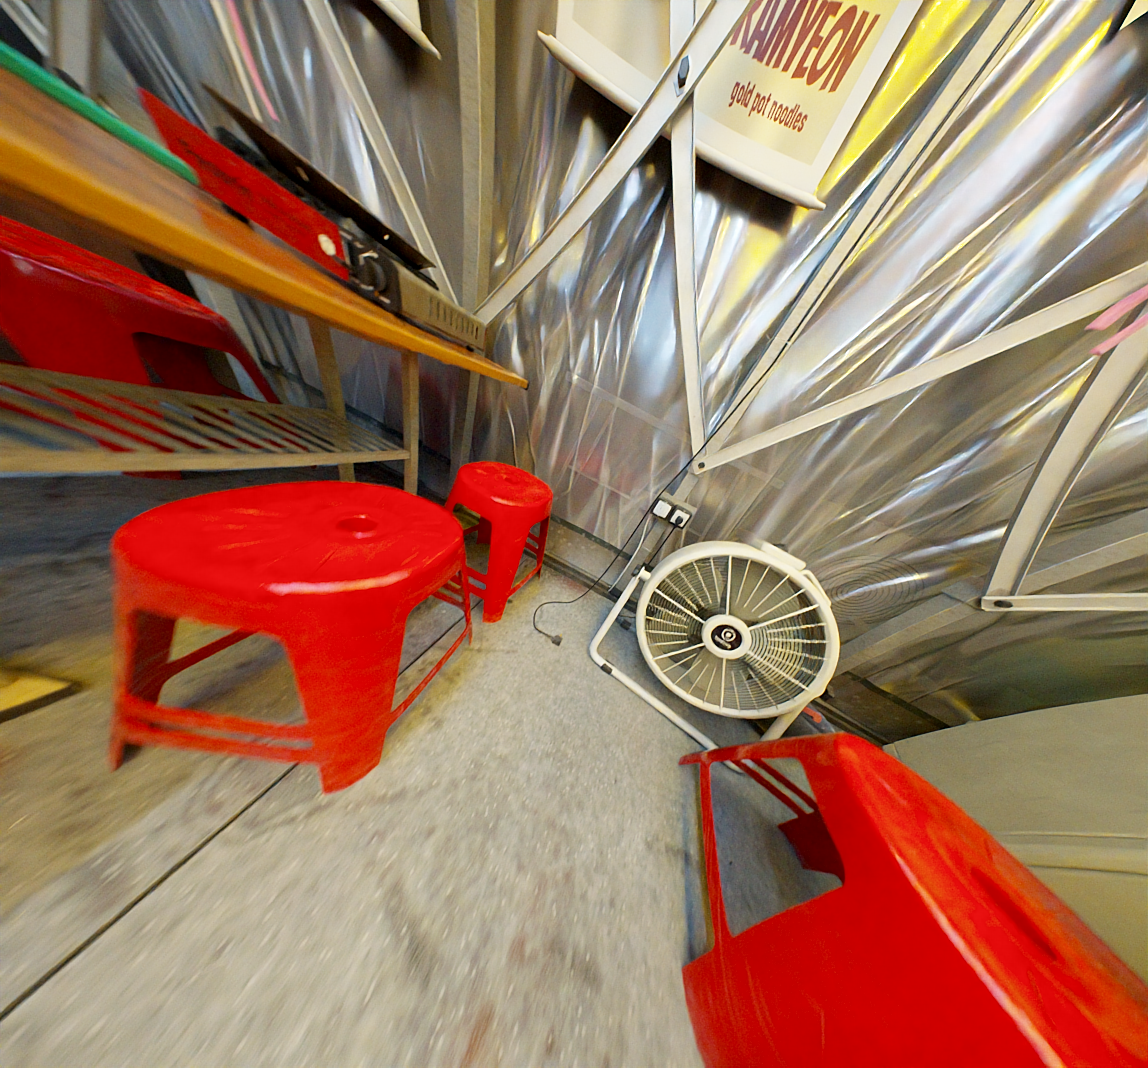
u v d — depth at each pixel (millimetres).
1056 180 1421
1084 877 709
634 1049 446
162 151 407
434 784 524
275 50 1021
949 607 858
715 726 890
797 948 405
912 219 1495
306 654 343
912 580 1460
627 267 1783
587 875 521
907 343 1647
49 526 678
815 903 402
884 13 558
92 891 404
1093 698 2598
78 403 487
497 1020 415
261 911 410
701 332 1820
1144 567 2161
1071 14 1321
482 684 687
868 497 2001
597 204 650
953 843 424
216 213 493
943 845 413
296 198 532
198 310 827
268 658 586
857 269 1576
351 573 343
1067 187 1424
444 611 808
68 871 410
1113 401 629
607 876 532
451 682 663
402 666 651
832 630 635
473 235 750
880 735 1258
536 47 853
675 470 2253
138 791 451
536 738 643
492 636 806
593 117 1607
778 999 411
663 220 1665
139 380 766
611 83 636
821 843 665
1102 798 731
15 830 424
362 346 1327
